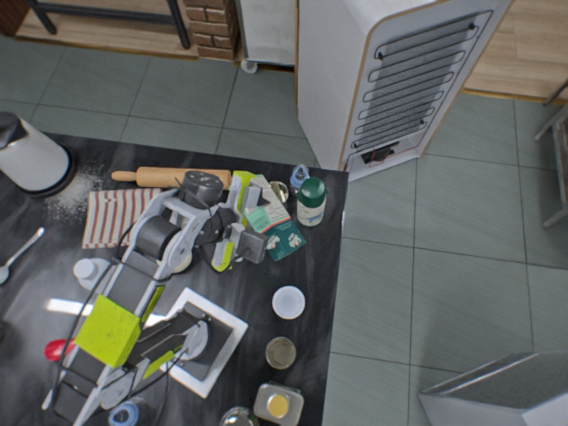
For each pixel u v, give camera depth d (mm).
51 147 1078
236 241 632
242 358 967
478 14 1282
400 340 1811
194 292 1018
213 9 2115
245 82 2385
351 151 1868
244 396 935
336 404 1708
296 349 975
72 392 528
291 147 2208
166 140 2226
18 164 1006
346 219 2040
